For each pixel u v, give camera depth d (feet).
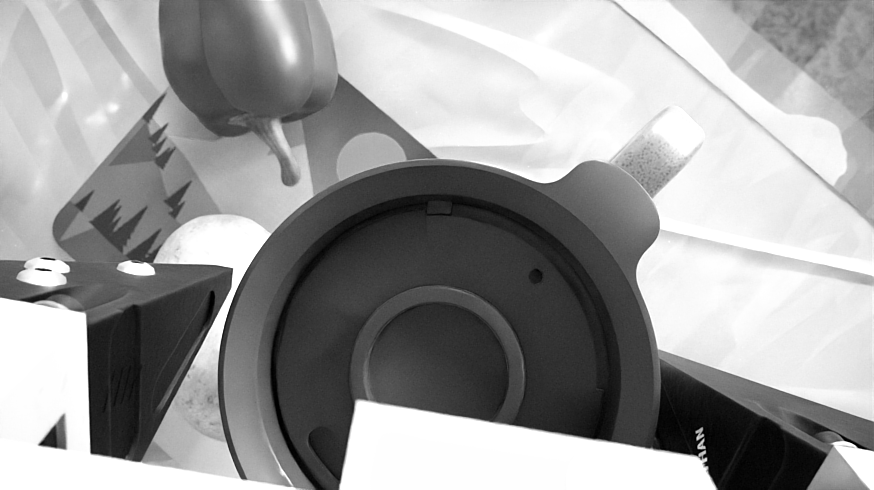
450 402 0.408
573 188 0.377
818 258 1.018
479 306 0.398
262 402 0.403
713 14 1.046
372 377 0.412
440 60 1.058
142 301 0.280
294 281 0.418
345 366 0.413
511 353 0.396
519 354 0.395
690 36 1.046
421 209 0.414
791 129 1.032
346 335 0.414
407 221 0.414
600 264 0.382
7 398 0.181
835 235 1.019
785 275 1.019
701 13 1.047
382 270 0.414
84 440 0.241
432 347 0.410
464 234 0.411
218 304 0.414
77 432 0.234
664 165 0.415
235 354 0.391
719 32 1.044
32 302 0.250
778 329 1.014
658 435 0.401
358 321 0.414
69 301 0.249
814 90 1.033
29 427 0.197
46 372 0.202
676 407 0.381
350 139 1.049
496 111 1.050
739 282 1.020
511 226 0.416
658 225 0.373
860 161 1.023
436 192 0.396
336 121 1.052
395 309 0.401
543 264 0.407
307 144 1.051
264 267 0.392
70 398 0.223
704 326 1.018
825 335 1.010
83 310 0.253
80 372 0.227
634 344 0.379
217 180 1.052
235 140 1.055
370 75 1.060
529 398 0.405
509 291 0.408
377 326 0.402
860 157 1.024
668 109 0.439
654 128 0.420
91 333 0.230
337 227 0.405
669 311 1.021
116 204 1.054
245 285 0.388
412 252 0.413
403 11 1.065
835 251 1.018
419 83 1.056
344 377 0.413
